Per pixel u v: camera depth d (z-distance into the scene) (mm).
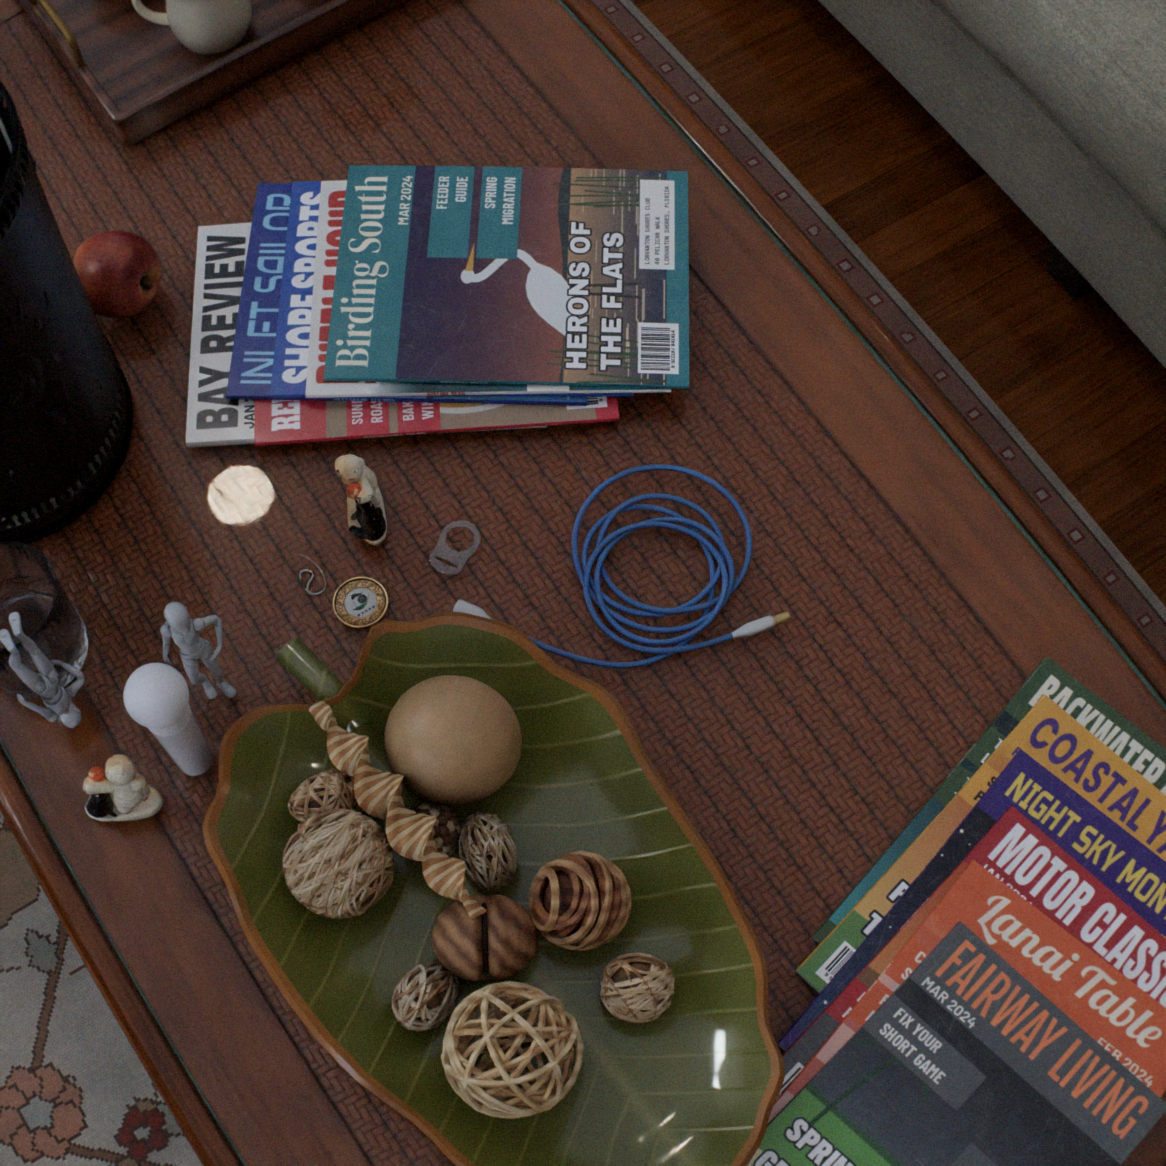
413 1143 1123
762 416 1352
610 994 1107
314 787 1165
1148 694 1254
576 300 1353
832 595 1290
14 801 1210
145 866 1198
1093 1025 1130
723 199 1435
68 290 1158
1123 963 1151
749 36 2172
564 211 1389
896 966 1149
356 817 1132
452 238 1377
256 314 1360
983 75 1844
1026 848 1186
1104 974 1145
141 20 1506
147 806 1201
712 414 1353
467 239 1377
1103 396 1953
